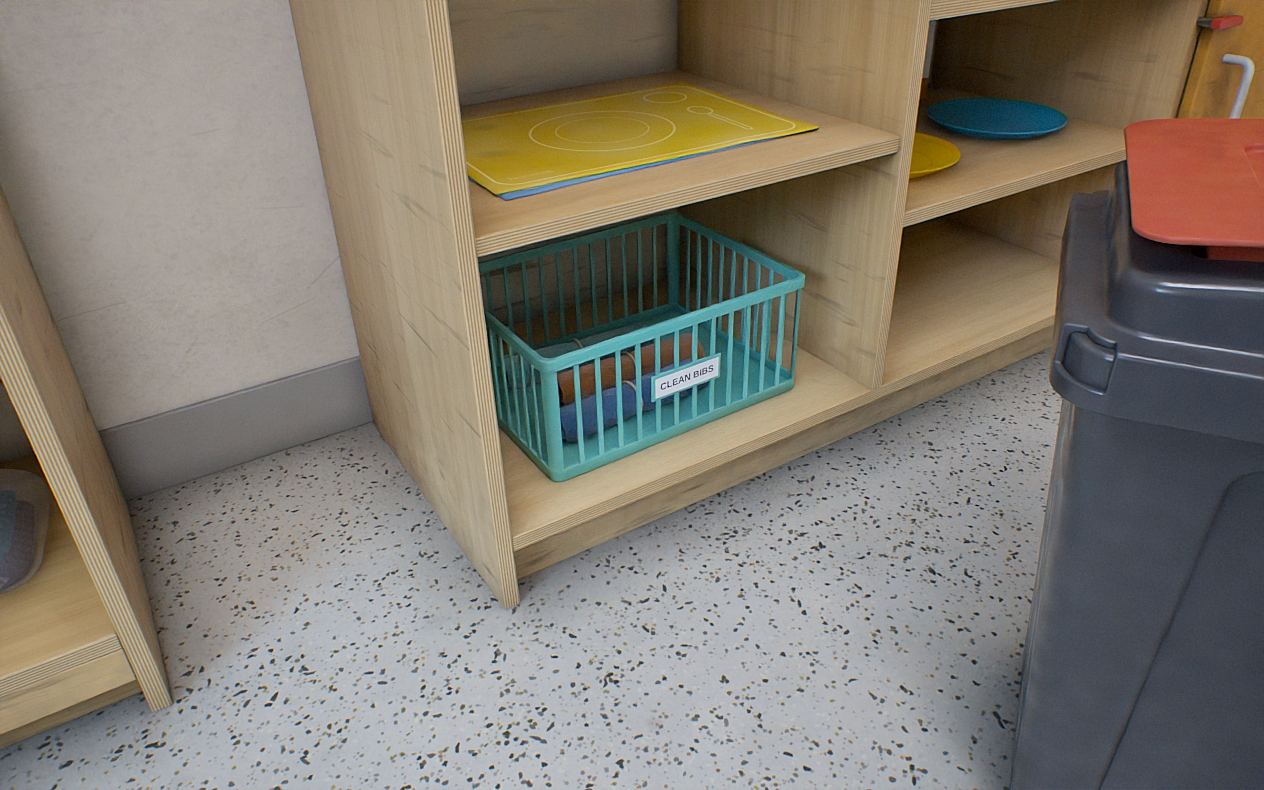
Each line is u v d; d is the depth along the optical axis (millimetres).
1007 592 919
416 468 1075
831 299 1111
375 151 830
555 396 901
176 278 1020
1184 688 576
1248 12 1161
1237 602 528
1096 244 570
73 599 801
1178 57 1168
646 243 1340
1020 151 1178
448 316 785
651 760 763
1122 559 527
